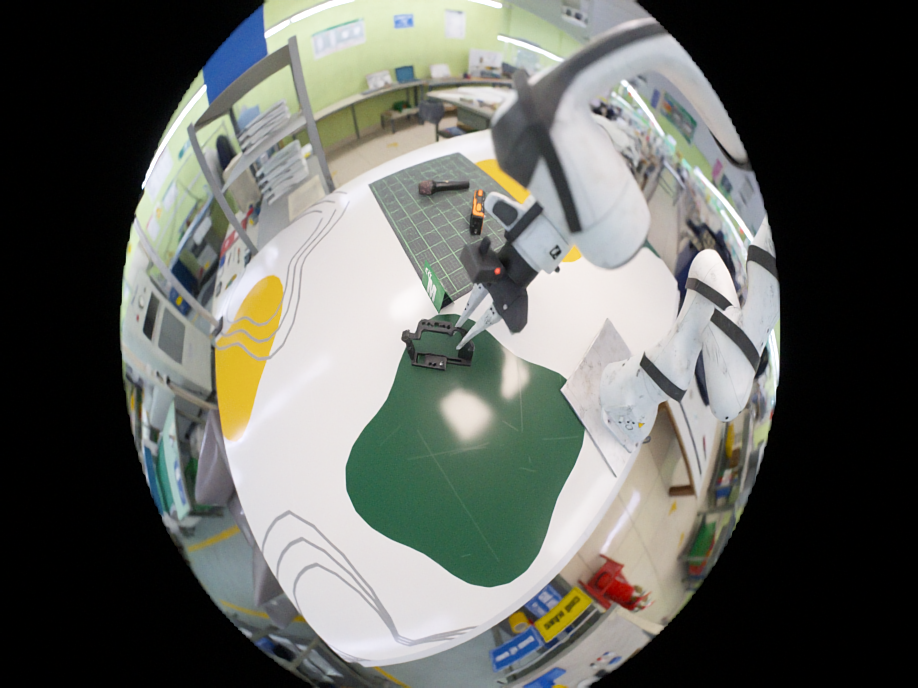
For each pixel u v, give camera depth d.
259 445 0.346
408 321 0.488
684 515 0.630
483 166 0.768
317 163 0.959
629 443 0.352
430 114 1.463
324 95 1.887
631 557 0.681
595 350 0.456
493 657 0.246
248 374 0.415
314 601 0.191
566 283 0.541
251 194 0.858
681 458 0.944
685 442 0.682
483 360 0.455
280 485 0.317
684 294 1.378
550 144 0.106
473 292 0.350
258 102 1.096
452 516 0.332
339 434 0.385
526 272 0.269
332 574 0.247
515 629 0.482
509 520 0.326
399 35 1.658
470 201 0.658
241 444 0.334
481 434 0.397
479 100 1.275
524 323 0.285
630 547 0.734
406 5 1.130
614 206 0.117
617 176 0.104
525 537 0.308
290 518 0.288
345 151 2.685
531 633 0.306
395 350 0.460
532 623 0.505
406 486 0.354
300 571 0.228
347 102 1.938
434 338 0.473
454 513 0.335
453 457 0.379
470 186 0.695
